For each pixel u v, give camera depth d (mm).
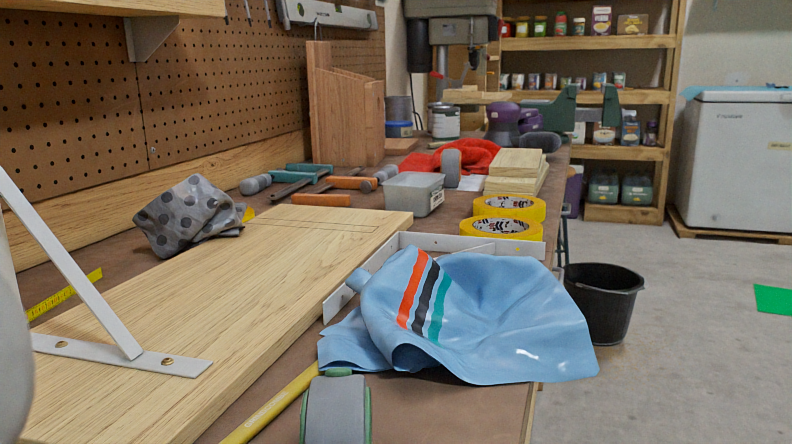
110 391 439
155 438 384
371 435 343
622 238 3708
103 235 865
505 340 507
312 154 1406
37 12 733
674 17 3915
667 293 2863
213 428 424
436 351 483
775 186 3474
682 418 1893
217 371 464
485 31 2191
